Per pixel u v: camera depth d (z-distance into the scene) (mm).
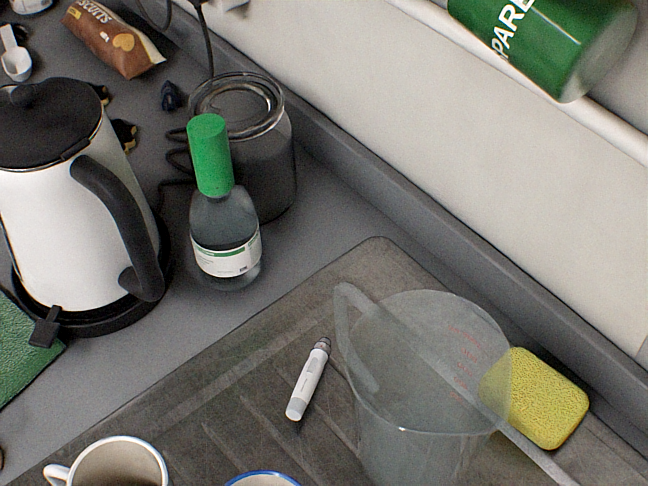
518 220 711
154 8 1072
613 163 576
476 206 753
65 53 1081
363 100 812
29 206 654
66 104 660
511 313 767
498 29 455
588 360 703
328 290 801
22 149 628
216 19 980
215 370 743
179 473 680
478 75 648
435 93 709
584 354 703
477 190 738
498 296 770
